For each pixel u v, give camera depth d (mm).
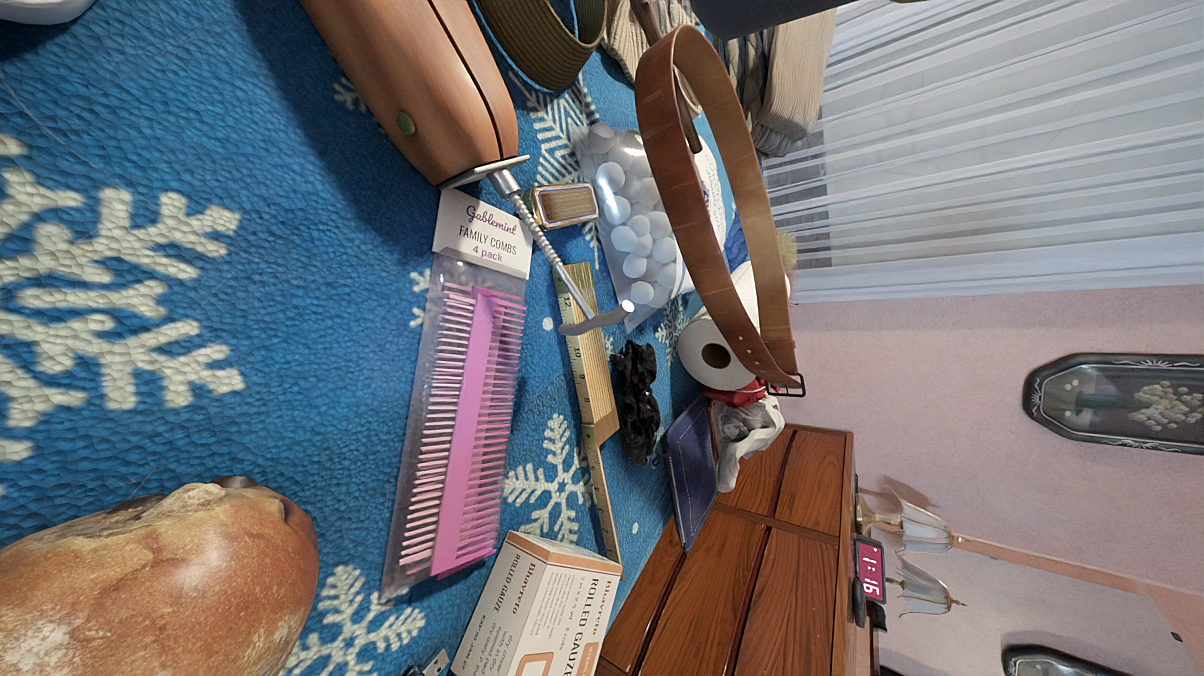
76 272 131
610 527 367
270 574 134
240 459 164
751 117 709
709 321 491
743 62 717
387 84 191
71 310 130
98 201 135
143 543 117
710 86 397
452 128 200
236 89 167
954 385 1388
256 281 170
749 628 951
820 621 930
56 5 121
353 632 196
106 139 136
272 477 172
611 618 387
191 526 125
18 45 123
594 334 352
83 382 132
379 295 213
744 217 470
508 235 287
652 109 307
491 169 220
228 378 162
